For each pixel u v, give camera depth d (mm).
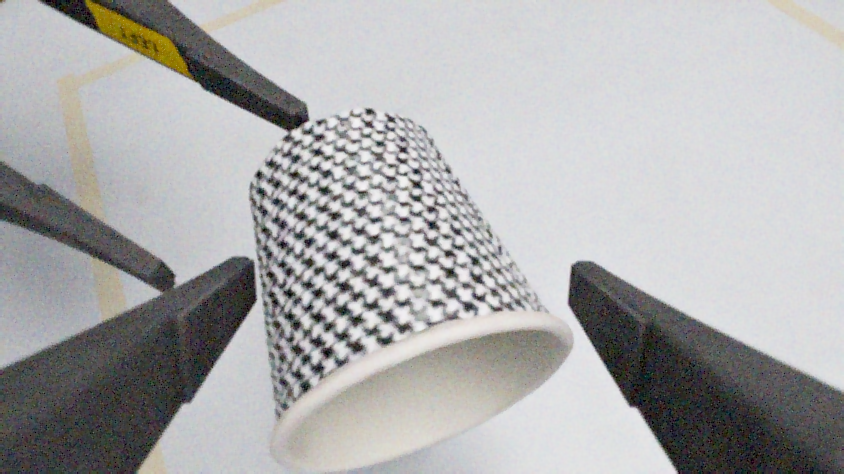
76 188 346
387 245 92
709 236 279
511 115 339
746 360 58
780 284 261
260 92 131
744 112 321
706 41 357
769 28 358
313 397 80
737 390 52
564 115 335
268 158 116
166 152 355
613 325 82
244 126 360
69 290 304
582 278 97
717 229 281
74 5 147
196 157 349
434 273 88
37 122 386
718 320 254
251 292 102
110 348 59
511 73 360
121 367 59
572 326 261
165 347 69
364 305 85
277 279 99
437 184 107
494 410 125
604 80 347
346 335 84
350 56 387
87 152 363
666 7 380
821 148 301
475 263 93
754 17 365
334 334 85
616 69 352
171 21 135
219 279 89
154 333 66
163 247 313
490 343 128
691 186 297
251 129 358
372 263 90
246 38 412
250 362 268
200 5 444
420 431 127
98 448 54
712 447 56
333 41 399
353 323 84
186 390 74
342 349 82
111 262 114
